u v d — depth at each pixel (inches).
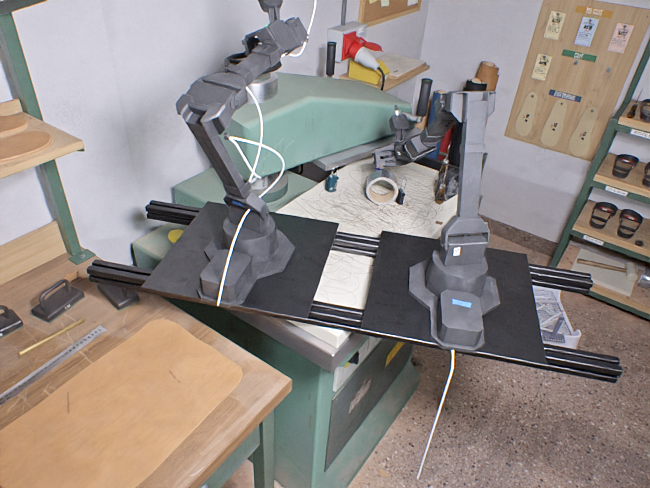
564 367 41.21
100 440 38.43
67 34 48.68
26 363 43.96
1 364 43.72
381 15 94.06
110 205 60.66
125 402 41.22
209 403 41.61
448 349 40.45
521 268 49.50
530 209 117.86
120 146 58.58
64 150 41.30
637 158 97.09
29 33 45.87
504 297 45.91
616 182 90.71
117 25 52.52
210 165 72.33
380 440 78.60
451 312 40.82
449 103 40.42
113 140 57.50
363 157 65.84
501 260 50.36
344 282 49.05
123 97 56.40
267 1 44.65
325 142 61.87
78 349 45.46
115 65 54.09
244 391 42.97
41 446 37.77
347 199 61.42
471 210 42.32
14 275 52.27
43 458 37.04
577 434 81.54
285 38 41.45
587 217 102.12
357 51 82.24
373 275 47.31
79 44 50.02
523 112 107.23
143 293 51.84
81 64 50.97
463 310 41.09
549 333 92.85
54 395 41.35
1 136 41.77
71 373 43.40
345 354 46.08
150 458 37.52
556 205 113.83
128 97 56.93
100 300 50.67
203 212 54.07
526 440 80.12
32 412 39.99
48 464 36.70
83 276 53.37
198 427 40.00
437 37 111.59
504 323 43.21
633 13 89.05
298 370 54.66
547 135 106.59
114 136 57.40
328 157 63.67
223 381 43.45
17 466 36.45
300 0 74.48
